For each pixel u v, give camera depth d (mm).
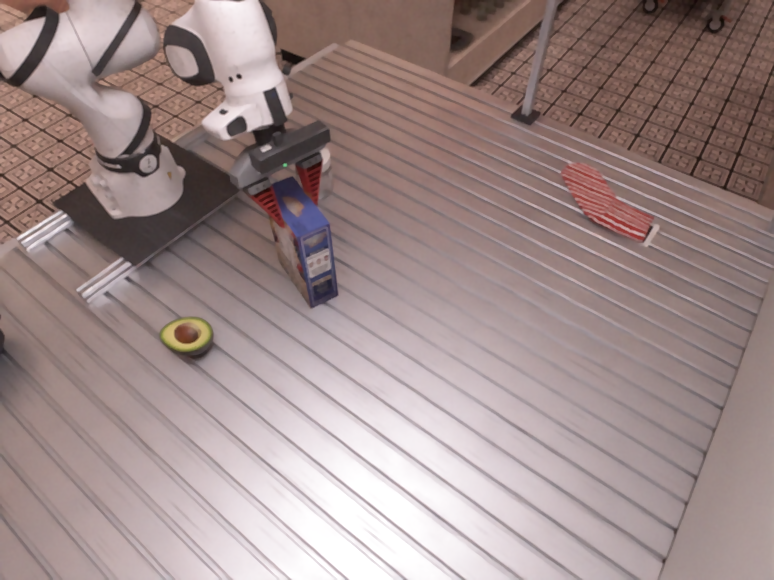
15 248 1084
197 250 1079
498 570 721
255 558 726
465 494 785
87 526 747
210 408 864
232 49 686
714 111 2715
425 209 1163
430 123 1363
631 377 910
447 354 946
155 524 751
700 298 1020
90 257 1064
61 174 2333
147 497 785
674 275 1063
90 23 823
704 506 709
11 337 942
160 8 3353
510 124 1368
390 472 803
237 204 1165
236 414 858
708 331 979
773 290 986
